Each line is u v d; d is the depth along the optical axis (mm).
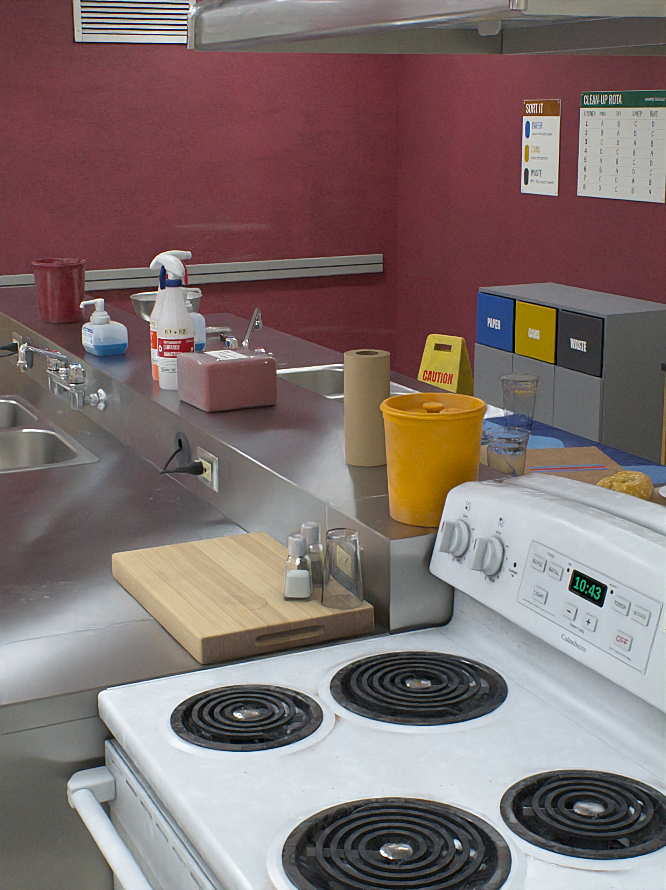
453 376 6602
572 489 1962
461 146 6924
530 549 1849
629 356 5418
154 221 7037
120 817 1868
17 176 6697
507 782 1618
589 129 5945
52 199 6792
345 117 7367
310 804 1573
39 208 6774
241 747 1699
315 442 2647
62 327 4068
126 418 3232
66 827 1919
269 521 2478
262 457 2536
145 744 1724
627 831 1485
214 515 2691
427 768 1656
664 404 5020
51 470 3036
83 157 6814
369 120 7430
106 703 1852
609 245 5914
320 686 1890
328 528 2244
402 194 7535
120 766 1838
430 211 7277
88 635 2083
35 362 4019
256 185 7232
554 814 1522
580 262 6117
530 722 1777
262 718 1765
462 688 1851
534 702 1836
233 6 1652
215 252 7212
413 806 1541
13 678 1928
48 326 4088
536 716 1794
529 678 1907
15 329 4214
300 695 1847
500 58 6520
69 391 3363
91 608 2195
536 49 1873
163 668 1957
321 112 7302
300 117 7257
